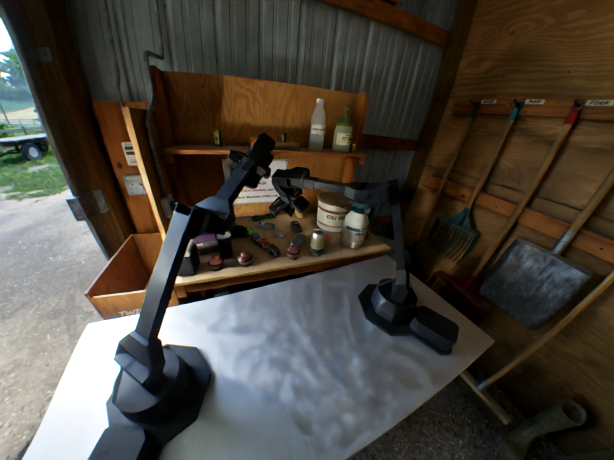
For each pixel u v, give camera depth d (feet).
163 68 2.786
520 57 2.714
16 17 1.555
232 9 2.680
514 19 2.646
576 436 2.284
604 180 1.953
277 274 2.730
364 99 3.188
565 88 2.286
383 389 1.312
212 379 1.303
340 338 1.667
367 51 3.617
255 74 3.239
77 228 7.827
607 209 2.061
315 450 1.001
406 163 5.367
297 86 3.023
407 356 1.538
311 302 2.011
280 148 2.948
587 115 2.071
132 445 0.822
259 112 3.049
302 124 3.360
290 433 1.069
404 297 1.698
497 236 3.278
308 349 1.562
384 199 1.423
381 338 1.682
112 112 2.665
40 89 1.915
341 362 1.480
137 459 0.784
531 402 2.882
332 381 1.352
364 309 1.934
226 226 1.266
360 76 3.794
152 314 0.994
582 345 2.309
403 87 4.197
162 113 2.421
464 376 3.394
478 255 3.834
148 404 0.939
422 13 3.471
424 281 5.191
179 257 1.062
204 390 1.214
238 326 1.703
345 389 1.307
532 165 2.848
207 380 1.271
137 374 0.923
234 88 2.770
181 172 3.123
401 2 3.260
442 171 4.425
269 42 3.051
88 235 7.430
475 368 3.851
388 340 1.666
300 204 2.031
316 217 4.108
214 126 2.945
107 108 2.617
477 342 1.650
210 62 2.945
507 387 3.293
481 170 3.631
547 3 2.233
